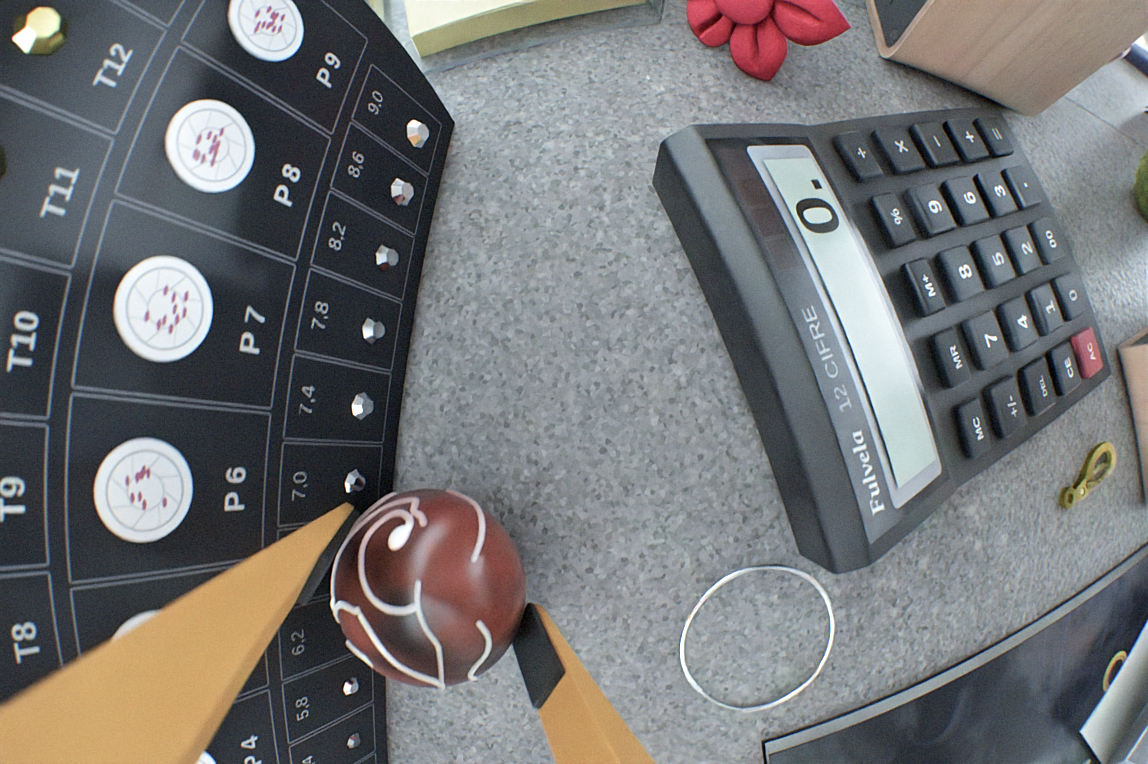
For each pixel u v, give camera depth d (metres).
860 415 0.096
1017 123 0.125
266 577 0.051
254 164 0.074
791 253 0.098
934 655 0.118
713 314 0.119
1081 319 0.109
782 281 0.095
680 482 0.124
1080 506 0.117
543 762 0.122
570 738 0.069
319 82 0.083
